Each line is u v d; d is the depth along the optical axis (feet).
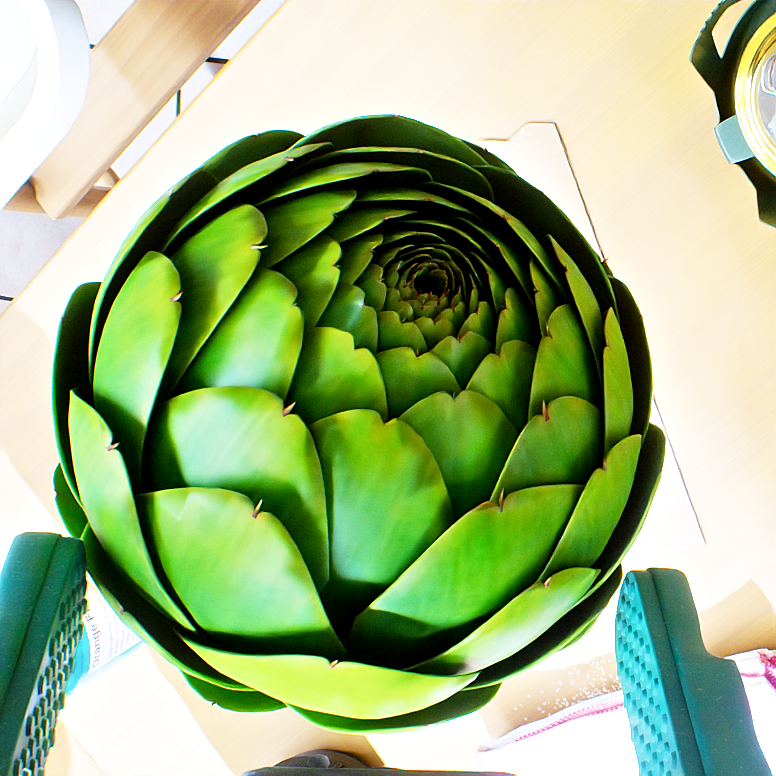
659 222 1.927
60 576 0.684
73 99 2.039
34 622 0.652
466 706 0.830
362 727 0.802
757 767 0.680
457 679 0.738
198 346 0.678
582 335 0.760
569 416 0.725
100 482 0.681
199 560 0.676
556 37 1.892
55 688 0.663
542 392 0.715
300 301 0.684
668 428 2.005
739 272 1.919
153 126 4.809
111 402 0.697
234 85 2.028
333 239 0.697
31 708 0.613
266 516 0.654
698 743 0.687
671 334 1.966
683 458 2.012
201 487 0.658
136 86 3.619
